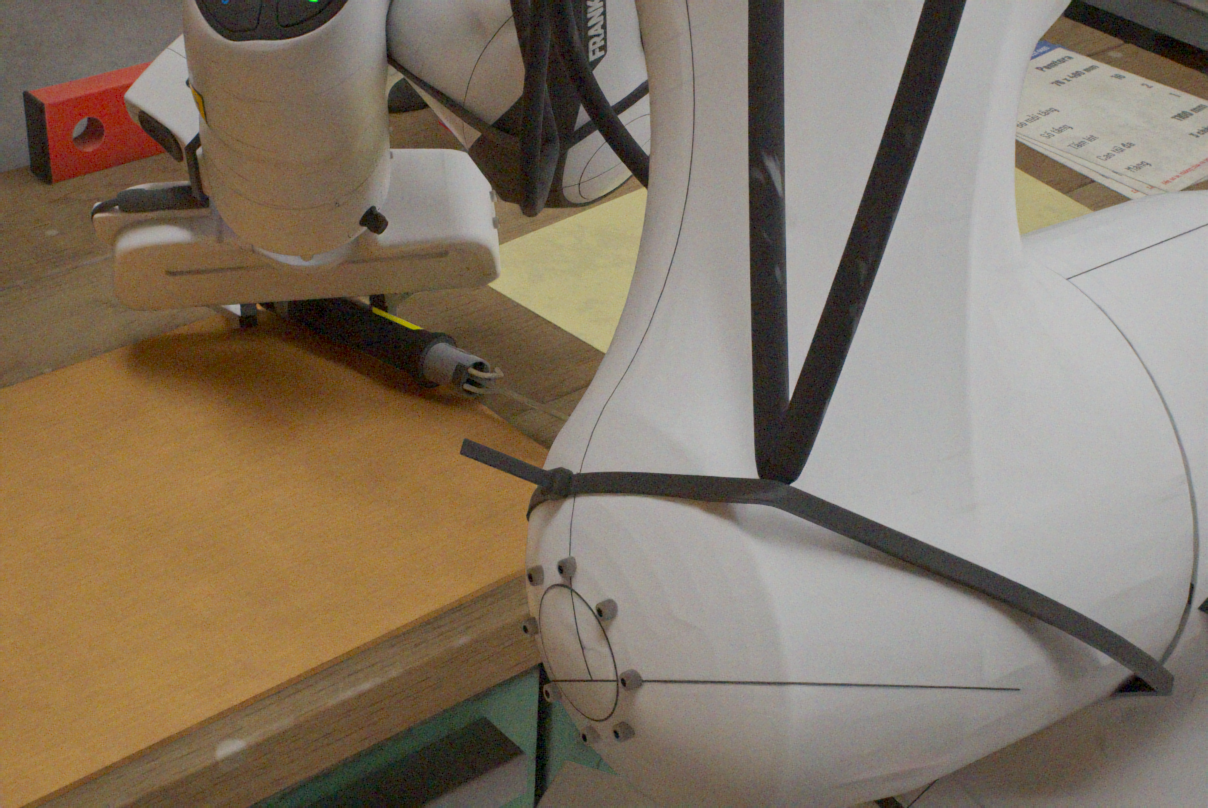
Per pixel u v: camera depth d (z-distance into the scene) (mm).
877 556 418
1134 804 519
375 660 920
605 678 432
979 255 435
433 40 906
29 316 1154
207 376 1103
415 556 979
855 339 428
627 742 438
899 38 441
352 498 1016
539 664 1040
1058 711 465
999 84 442
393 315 1147
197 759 862
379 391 1099
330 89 879
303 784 949
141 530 986
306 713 890
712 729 421
